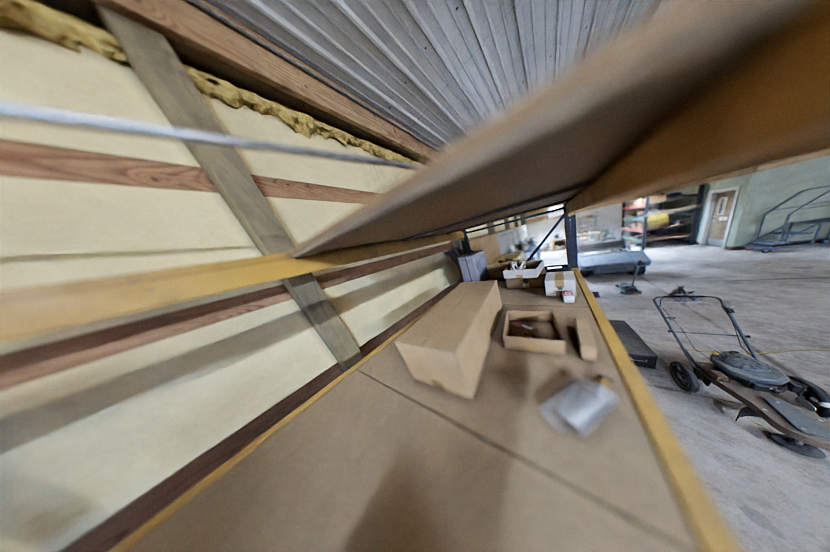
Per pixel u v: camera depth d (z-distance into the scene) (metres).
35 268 0.533
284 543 0.369
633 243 7.380
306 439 0.591
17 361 0.504
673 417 1.500
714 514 0.288
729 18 0.099
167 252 0.718
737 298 2.745
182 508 0.476
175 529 0.435
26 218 0.528
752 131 0.128
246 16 0.807
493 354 0.786
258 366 0.905
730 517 1.003
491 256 3.977
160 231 0.709
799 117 0.104
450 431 0.510
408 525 0.353
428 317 0.826
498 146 0.183
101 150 0.627
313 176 1.194
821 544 0.878
